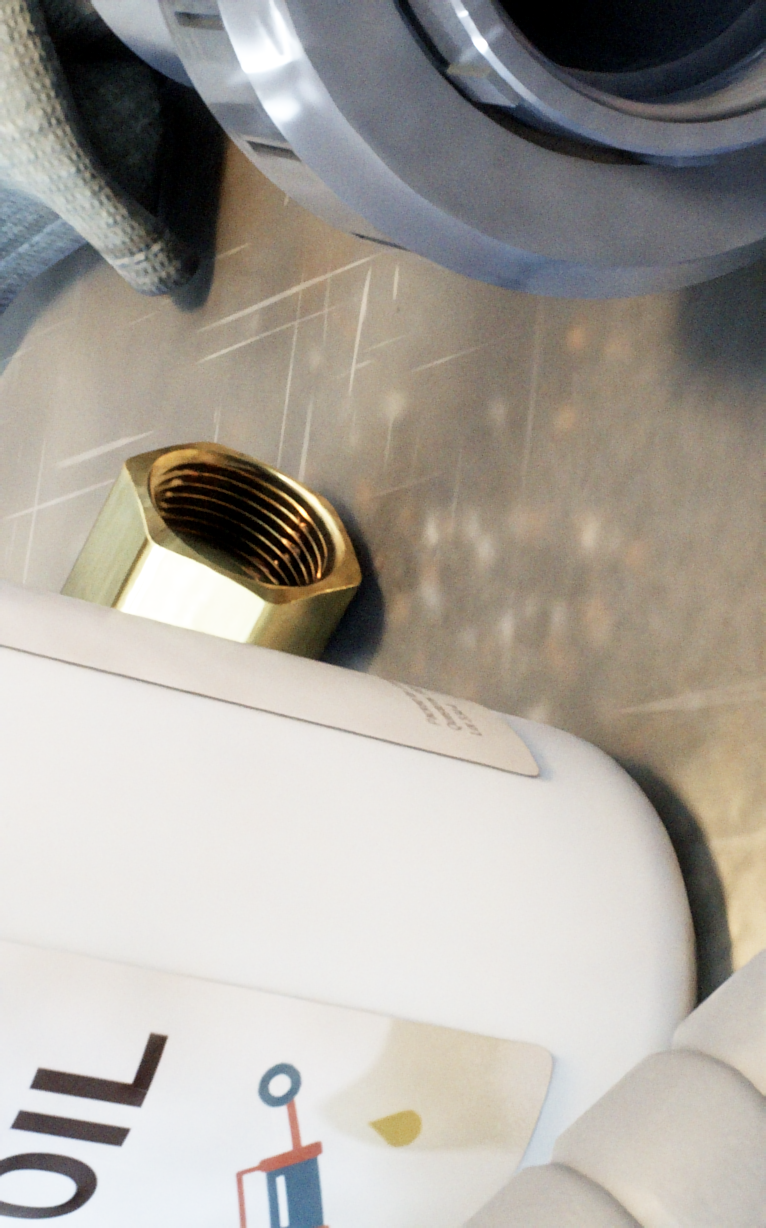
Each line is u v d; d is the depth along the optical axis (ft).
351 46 1.042
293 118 1.060
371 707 1.119
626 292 1.112
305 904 1.050
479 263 1.087
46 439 1.733
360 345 1.474
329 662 1.432
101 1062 1.016
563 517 1.304
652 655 1.233
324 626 1.401
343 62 1.042
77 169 1.567
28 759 1.011
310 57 1.039
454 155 1.060
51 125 1.560
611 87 1.098
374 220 1.080
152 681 1.060
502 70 1.019
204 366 1.598
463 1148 1.086
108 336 1.698
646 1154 0.424
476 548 1.353
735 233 1.097
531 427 1.339
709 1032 0.441
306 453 1.493
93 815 1.016
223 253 1.609
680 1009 1.126
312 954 1.049
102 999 1.011
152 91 1.634
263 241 1.576
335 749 1.088
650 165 1.083
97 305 1.718
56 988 1.003
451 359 1.405
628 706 1.238
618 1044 1.109
